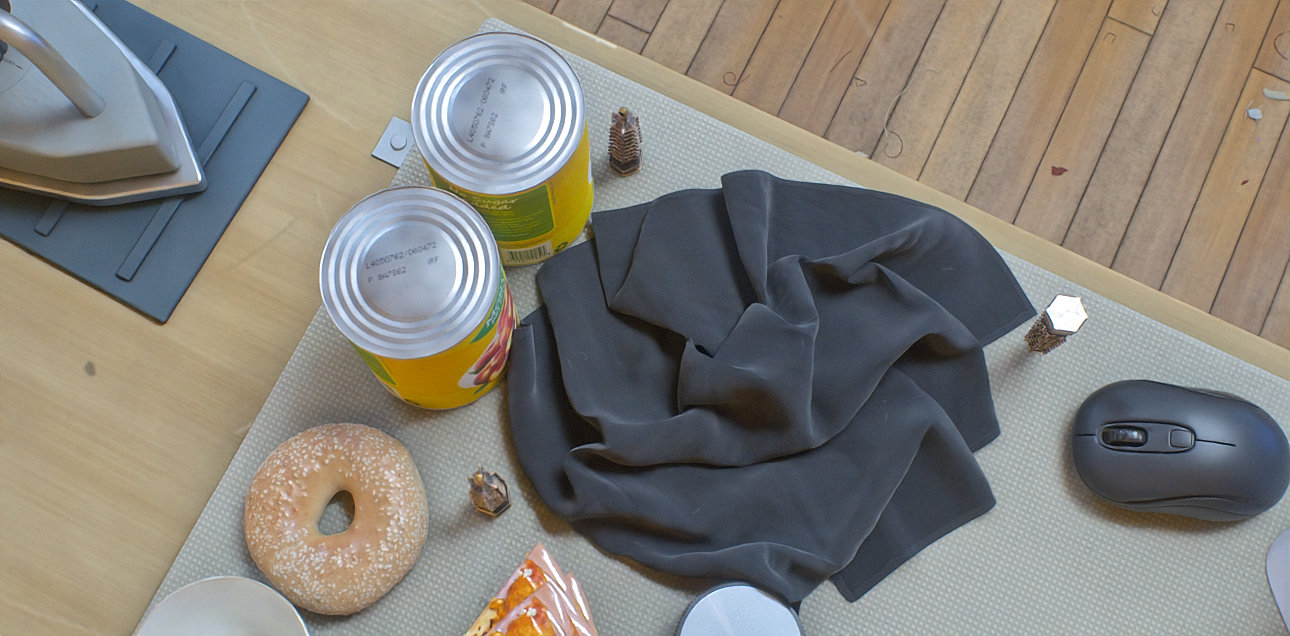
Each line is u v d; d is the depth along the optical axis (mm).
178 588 672
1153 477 653
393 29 772
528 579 621
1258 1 1714
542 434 678
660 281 690
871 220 718
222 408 718
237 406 718
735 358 672
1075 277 735
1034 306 708
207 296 733
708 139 731
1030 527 679
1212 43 1699
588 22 1709
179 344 726
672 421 663
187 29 773
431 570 674
